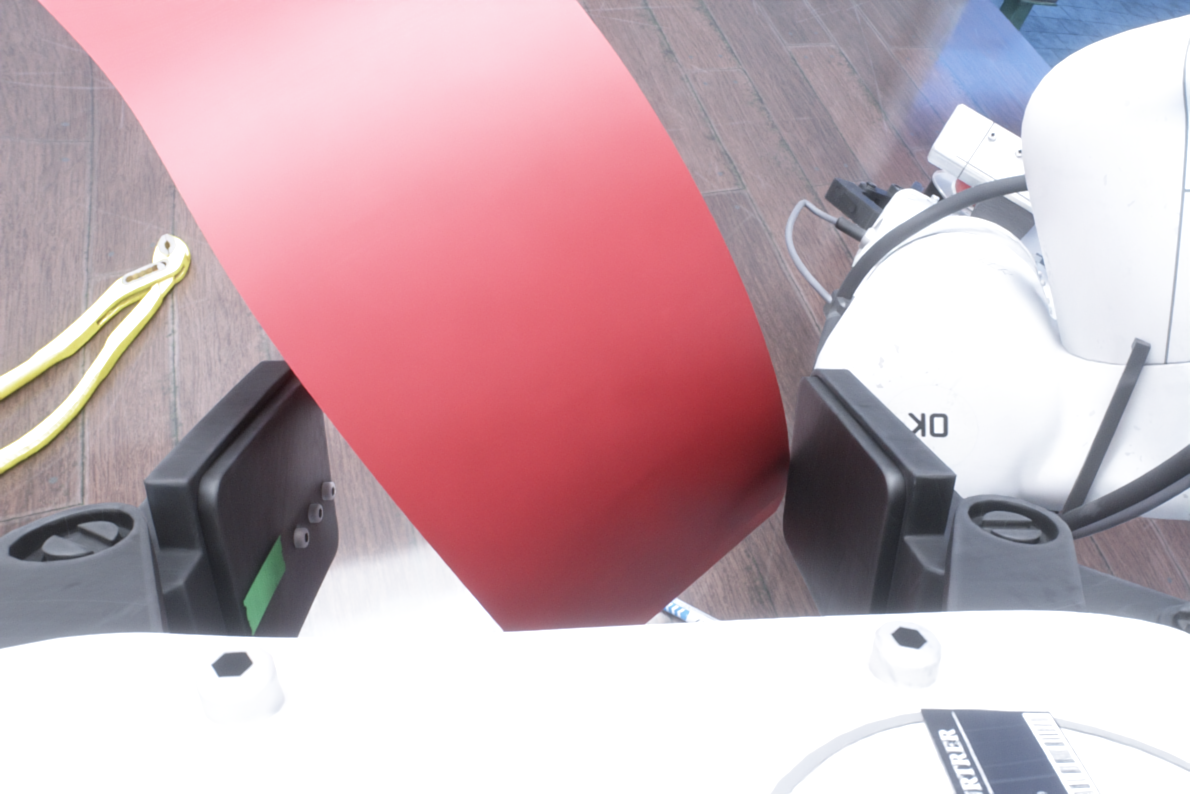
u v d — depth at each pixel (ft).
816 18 3.119
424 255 0.264
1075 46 9.426
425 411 0.267
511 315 0.278
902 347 0.676
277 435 0.294
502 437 0.283
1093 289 0.635
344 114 0.258
